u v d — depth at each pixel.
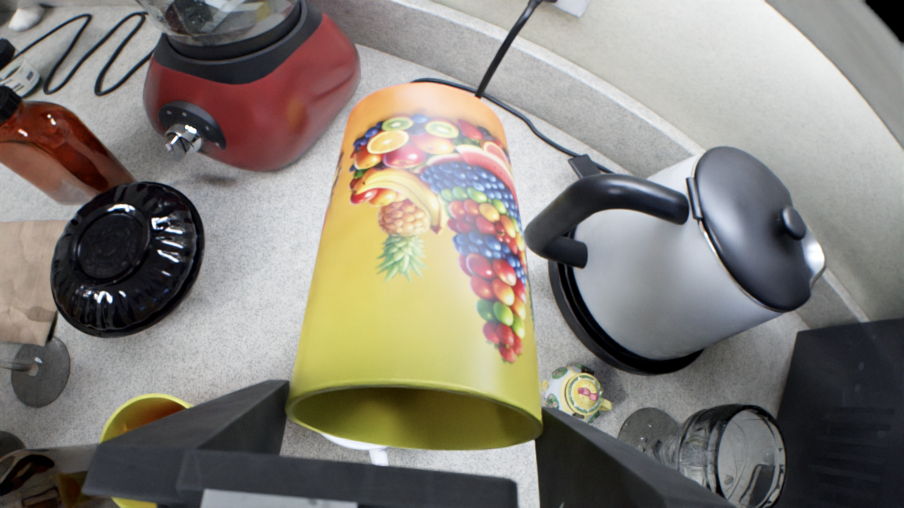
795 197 0.309
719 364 0.469
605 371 0.473
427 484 0.087
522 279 0.163
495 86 0.416
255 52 0.301
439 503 0.085
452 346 0.145
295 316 0.470
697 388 0.473
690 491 0.097
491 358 0.148
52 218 0.455
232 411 0.128
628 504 0.107
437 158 0.155
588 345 0.461
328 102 0.390
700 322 0.326
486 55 0.370
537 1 0.238
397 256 0.151
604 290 0.395
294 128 0.386
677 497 0.091
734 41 0.189
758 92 0.224
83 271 0.377
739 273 0.251
